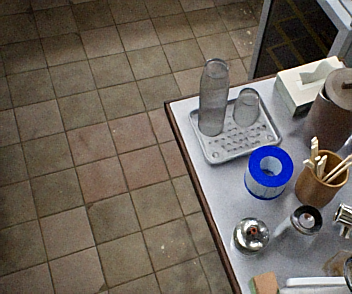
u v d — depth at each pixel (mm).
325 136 987
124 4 2368
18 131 1953
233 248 899
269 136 1061
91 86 2112
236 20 2448
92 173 1920
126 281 1747
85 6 2319
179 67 2245
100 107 2070
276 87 1131
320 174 894
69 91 2081
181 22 2377
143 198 1908
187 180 1979
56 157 1926
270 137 1061
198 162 1005
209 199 970
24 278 1691
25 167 1884
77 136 1986
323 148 1033
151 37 2300
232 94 1103
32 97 2035
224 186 989
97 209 1854
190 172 995
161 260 1804
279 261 934
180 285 1773
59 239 1776
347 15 1386
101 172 1929
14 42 2152
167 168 1991
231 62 2313
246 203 980
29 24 2211
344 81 880
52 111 2020
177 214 1901
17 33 2176
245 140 1042
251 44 2389
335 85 895
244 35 2409
